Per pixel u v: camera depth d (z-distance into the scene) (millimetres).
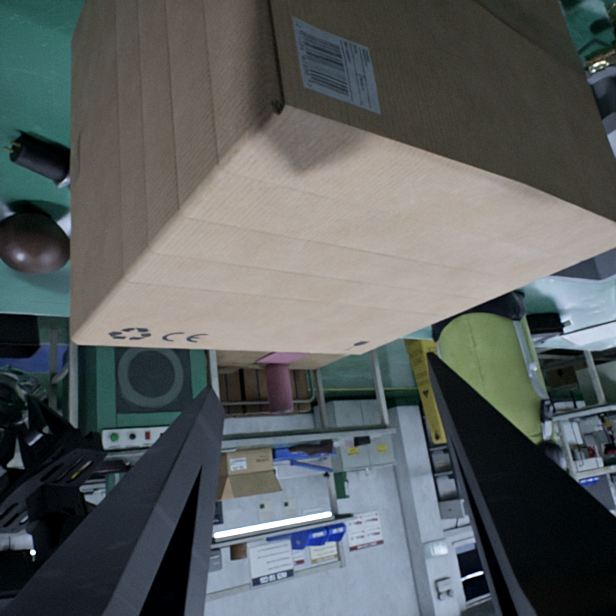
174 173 180
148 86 210
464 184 181
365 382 6317
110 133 249
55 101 395
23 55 353
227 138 150
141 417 2679
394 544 7257
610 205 235
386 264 238
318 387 4228
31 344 2466
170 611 111
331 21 156
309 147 149
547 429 889
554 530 81
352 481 7197
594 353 5656
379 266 239
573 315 1252
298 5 149
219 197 167
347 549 6804
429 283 271
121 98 239
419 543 7229
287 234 197
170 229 183
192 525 118
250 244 200
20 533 4817
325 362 4088
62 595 91
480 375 928
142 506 104
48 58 358
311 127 141
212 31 164
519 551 80
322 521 3657
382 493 7425
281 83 135
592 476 4939
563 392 10517
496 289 296
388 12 175
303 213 184
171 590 113
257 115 138
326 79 144
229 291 242
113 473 2881
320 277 242
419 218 200
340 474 6734
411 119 162
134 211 211
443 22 196
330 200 178
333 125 142
